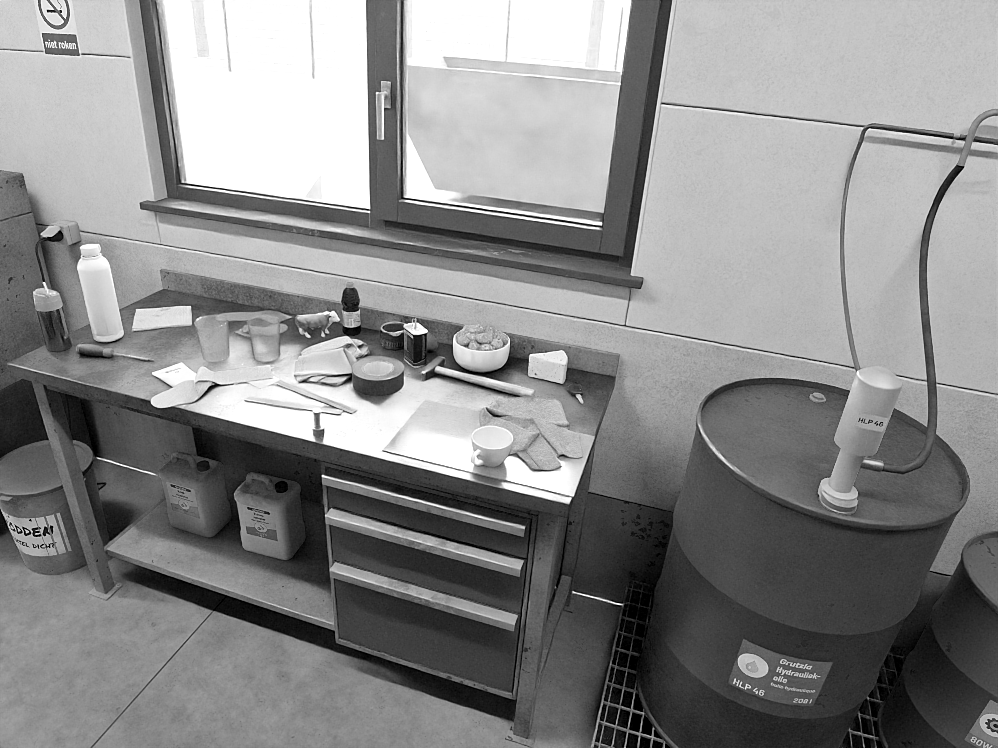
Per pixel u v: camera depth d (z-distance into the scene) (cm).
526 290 199.3
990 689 149.0
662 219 178.6
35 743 181.6
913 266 164.8
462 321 210.3
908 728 171.0
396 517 170.9
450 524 166.3
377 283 213.8
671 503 216.2
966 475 142.2
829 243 168.5
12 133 231.8
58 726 186.6
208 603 230.3
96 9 201.0
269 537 222.8
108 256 242.9
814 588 136.9
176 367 187.2
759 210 170.2
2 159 238.4
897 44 146.0
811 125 158.3
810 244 170.0
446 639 185.7
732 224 173.7
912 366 175.2
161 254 234.9
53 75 216.1
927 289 155.5
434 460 157.7
